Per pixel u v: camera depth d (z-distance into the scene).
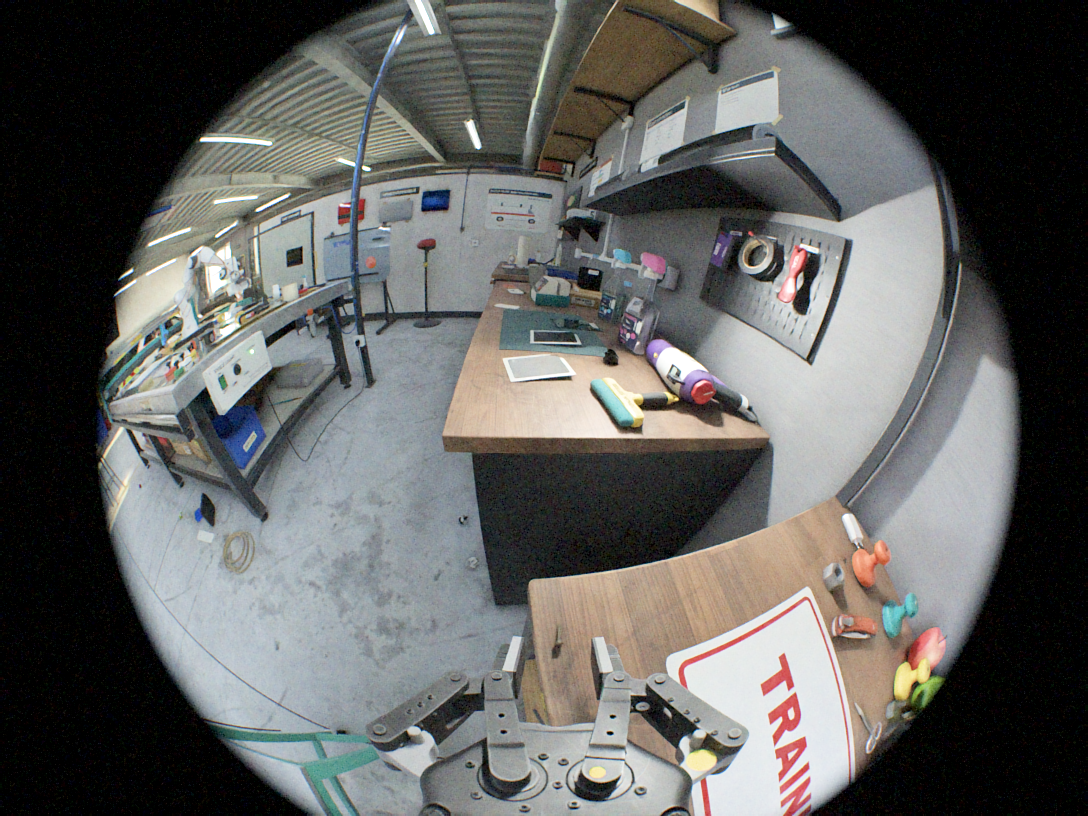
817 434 0.364
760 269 0.418
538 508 0.469
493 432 0.357
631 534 0.607
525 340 0.643
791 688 0.083
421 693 0.061
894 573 0.133
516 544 0.548
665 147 0.678
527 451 0.376
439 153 3.612
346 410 1.602
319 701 0.304
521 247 2.247
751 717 0.075
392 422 1.598
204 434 0.402
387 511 1.093
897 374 0.178
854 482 0.246
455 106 1.914
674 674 0.119
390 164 3.741
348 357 2.248
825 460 0.341
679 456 0.443
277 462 1.077
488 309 0.856
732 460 0.490
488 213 2.694
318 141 1.389
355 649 0.558
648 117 0.702
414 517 1.109
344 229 2.257
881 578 0.140
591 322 0.885
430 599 0.829
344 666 0.481
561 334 0.691
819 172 0.186
